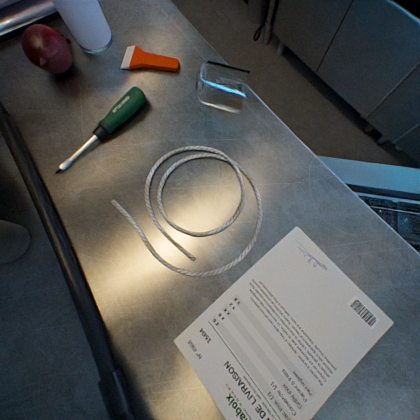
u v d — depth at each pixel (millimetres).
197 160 498
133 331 408
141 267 437
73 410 380
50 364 397
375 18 1105
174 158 499
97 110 529
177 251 445
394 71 1159
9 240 404
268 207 470
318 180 486
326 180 486
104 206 469
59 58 506
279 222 461
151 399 383
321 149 1518
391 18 1063
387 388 390
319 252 444
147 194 468
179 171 491
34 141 506
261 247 448
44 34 485
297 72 1681
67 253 422
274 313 415
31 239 451
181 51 575
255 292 424
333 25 1256
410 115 1211
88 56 567
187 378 390
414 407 385
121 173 488
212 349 400
